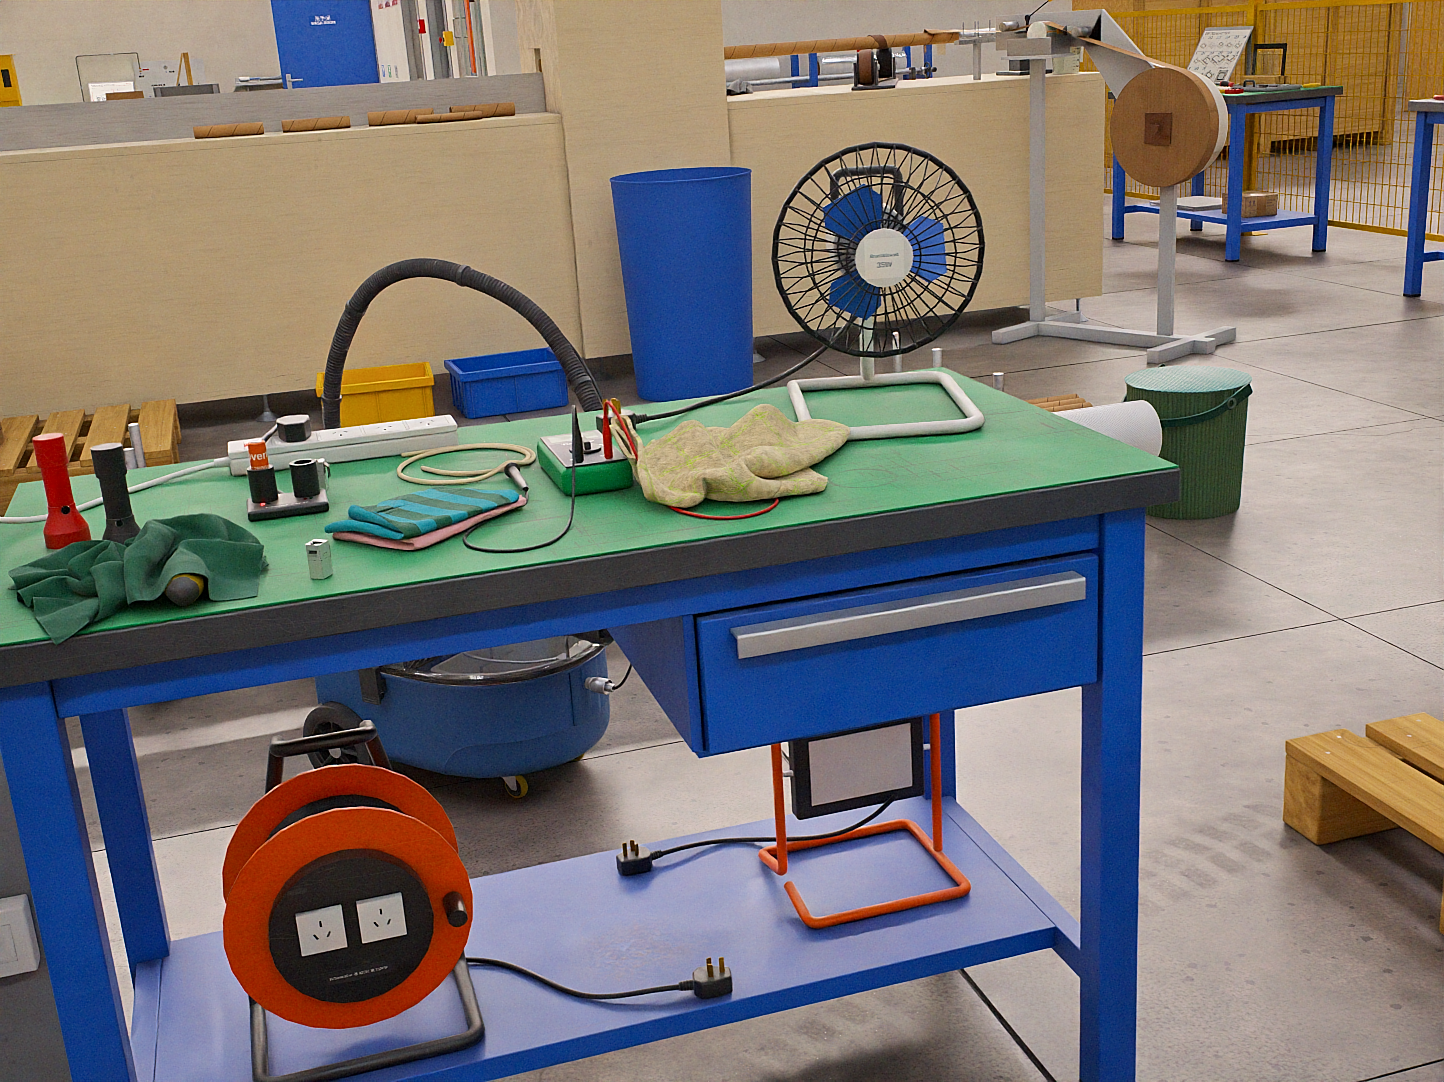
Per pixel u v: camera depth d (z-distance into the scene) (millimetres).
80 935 1496
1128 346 6198
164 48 16769
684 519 1606
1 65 11086
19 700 1420
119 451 1565
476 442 1970
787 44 6363
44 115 5607
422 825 1767
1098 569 1733
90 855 1515
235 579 1496
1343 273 7467
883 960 1944
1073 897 2396
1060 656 1732
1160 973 2197
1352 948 2228
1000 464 1730
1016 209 6483
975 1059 2041
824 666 1649
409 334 5900
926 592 1661
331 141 5634
